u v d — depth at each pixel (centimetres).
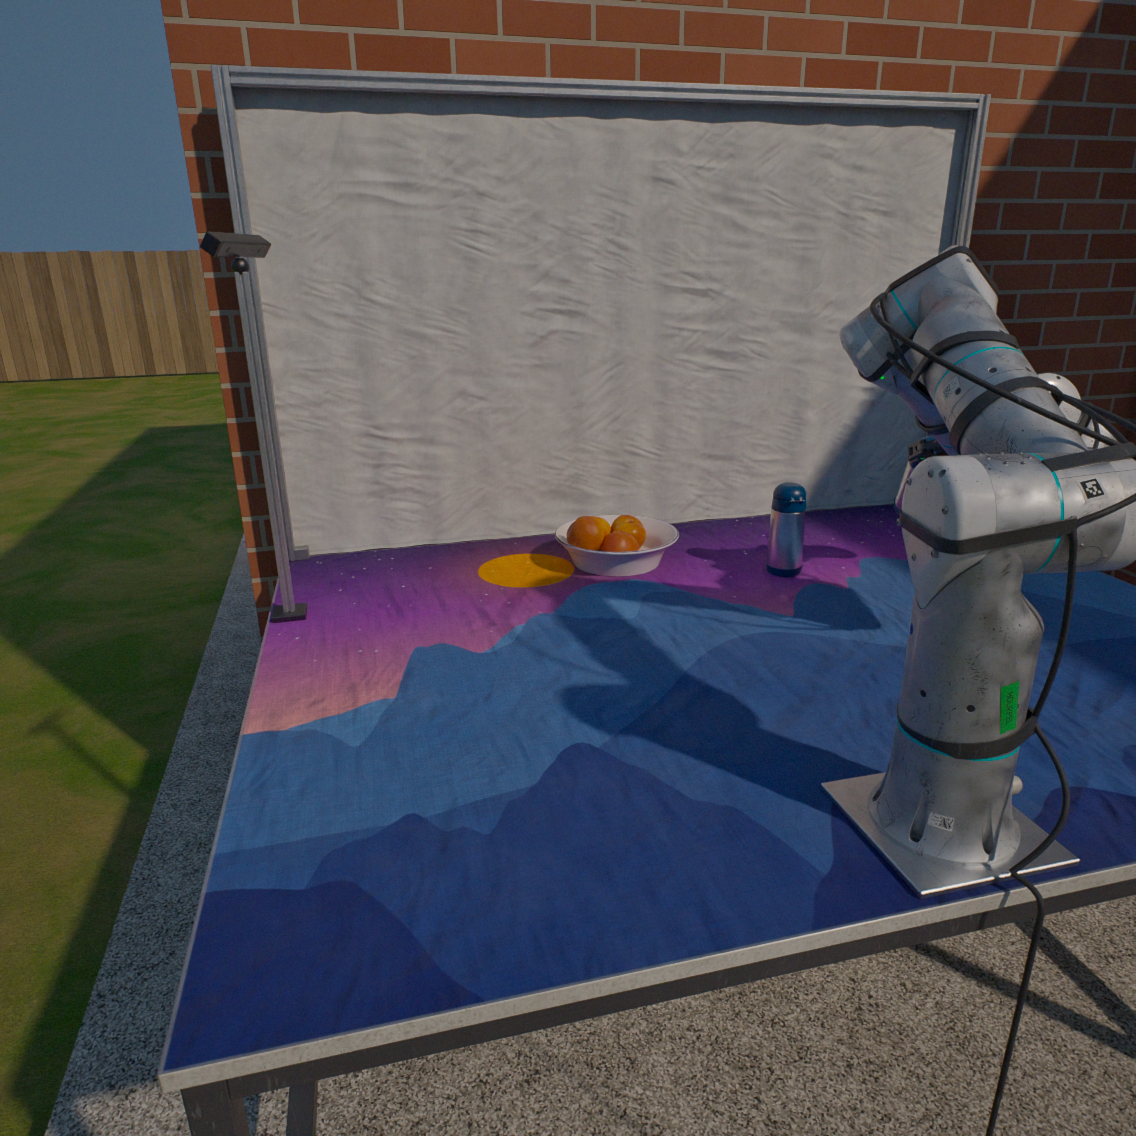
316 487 181.8
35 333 1204.9
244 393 176.8
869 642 139.5
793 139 181.9
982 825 86.3
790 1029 153.4
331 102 158.3
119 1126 137.7
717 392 197.4
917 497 81.9
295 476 180.0
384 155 163.6
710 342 193.0
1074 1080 143.1
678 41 176.5
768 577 169.1
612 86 166.4
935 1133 134.7
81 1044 152.5
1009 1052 87.9
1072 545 75.6
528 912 82.2
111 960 171.1
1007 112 201.8
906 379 112.0
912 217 194.2
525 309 180.0
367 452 182.4
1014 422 84.2
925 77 193.4
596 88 166.1
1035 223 213.9
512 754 108.9
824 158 184.6
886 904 82.6
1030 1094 140.8
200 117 158.4
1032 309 222.3
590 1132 135.7
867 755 107.6
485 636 144.0
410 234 169.3
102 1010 159.5
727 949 77.4
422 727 115.7
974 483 75.8
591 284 181.3
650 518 186.7
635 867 88.1
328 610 156.0
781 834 92.9
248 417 178.6
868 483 216.0
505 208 172.0
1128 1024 153.4
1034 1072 144.6
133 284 1217.3
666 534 180.2
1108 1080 143.0
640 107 171.8
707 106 175.2
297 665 134.4
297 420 176.1
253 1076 69.7
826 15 182.9
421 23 162.9
